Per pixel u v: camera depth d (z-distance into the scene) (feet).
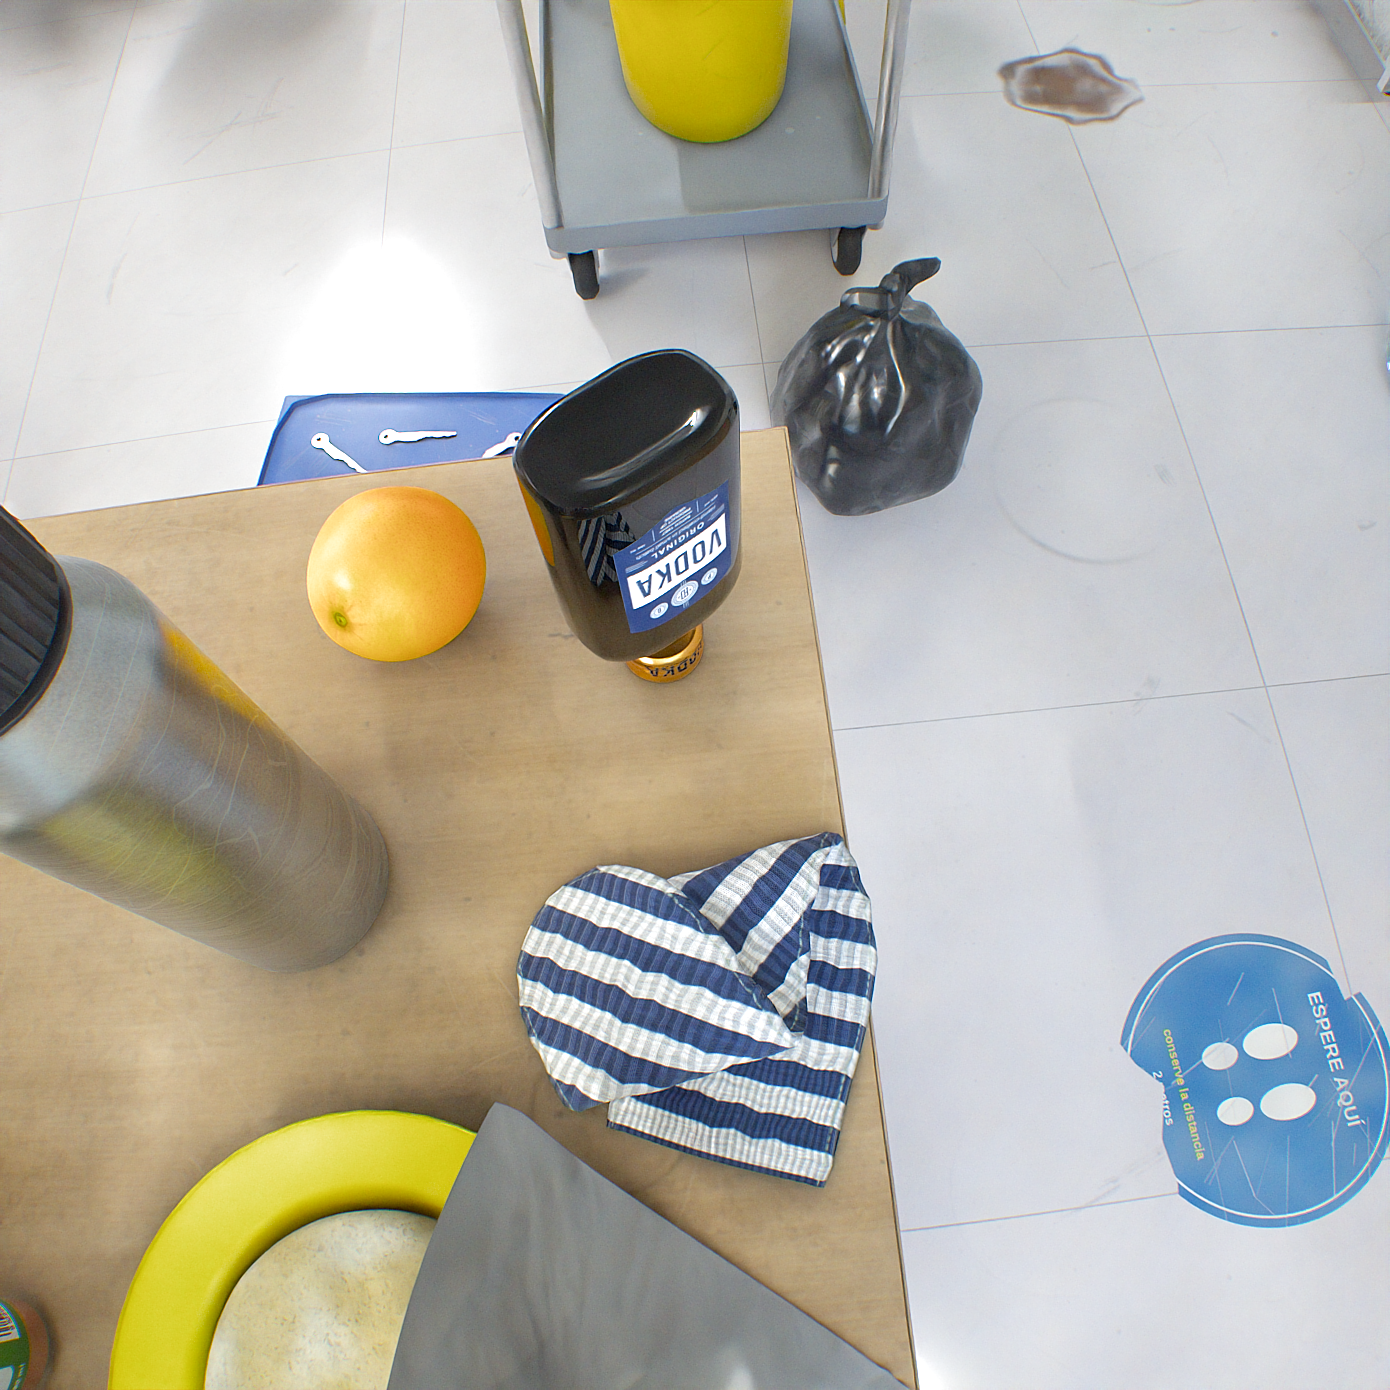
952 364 3.752
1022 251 4.813
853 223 4.305
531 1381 0.905
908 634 4.078
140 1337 1.037
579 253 4.441
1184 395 4.465
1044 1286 3.191
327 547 1.228
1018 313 4.667
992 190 4.976
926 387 3.706
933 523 4.261
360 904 1.200
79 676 0.708
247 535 1.488
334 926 1.169
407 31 5.675
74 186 5.333
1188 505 4.251
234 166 5.304
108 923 1.278
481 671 1.389
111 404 4.712
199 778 0.833
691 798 1.311
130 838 0.798
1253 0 5.531
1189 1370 3.068
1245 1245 3.199
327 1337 1.030
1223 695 3.928
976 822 3.786
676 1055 1.125
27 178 5.388
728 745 1.336
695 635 1.327
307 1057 1.208
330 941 1.187
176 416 4.660
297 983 1.242
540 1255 0.993
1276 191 4.934
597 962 1.190
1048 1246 3.236
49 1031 1.228
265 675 1.401
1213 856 3.696
